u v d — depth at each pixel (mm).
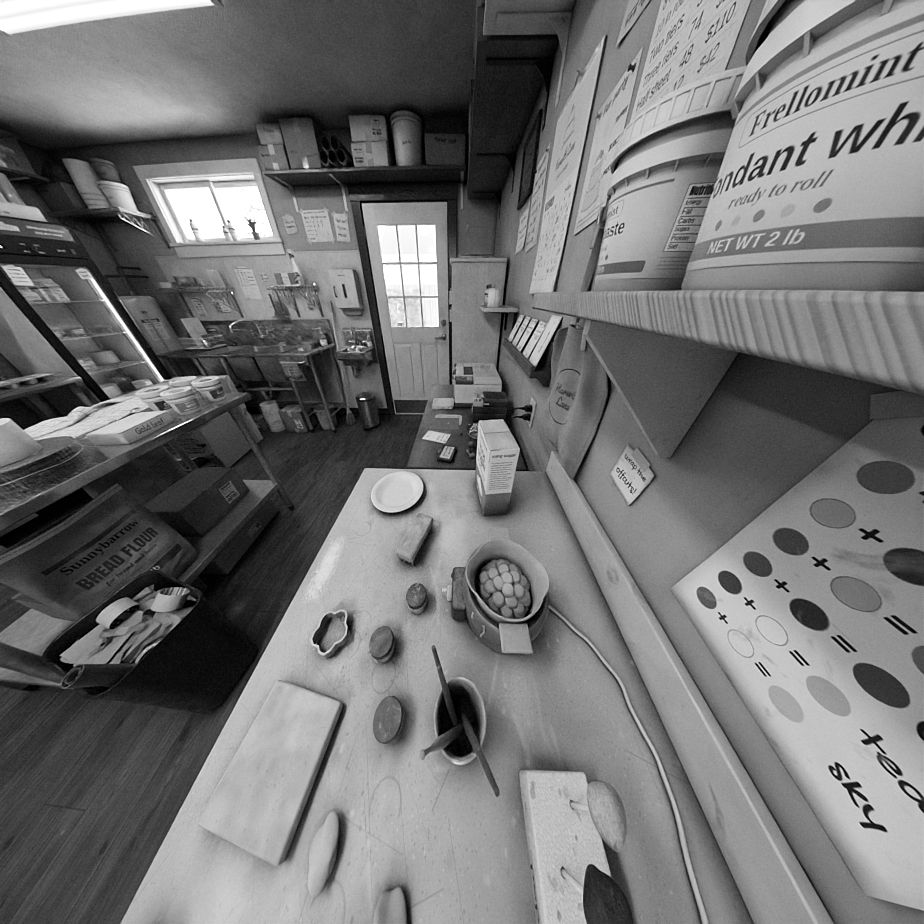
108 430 838
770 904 191
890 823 143
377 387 2935
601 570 449
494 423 579
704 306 98
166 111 1500
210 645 827
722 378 258
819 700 179
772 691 207
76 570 758
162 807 713
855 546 165
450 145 1619
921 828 132
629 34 400
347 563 494
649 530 357
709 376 256
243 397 1273
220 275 2294
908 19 68
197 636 780
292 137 1607
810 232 98
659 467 341
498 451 485
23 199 1704
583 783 241
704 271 136
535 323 898
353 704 323
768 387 218
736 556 240
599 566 455
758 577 221
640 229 208
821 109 87
